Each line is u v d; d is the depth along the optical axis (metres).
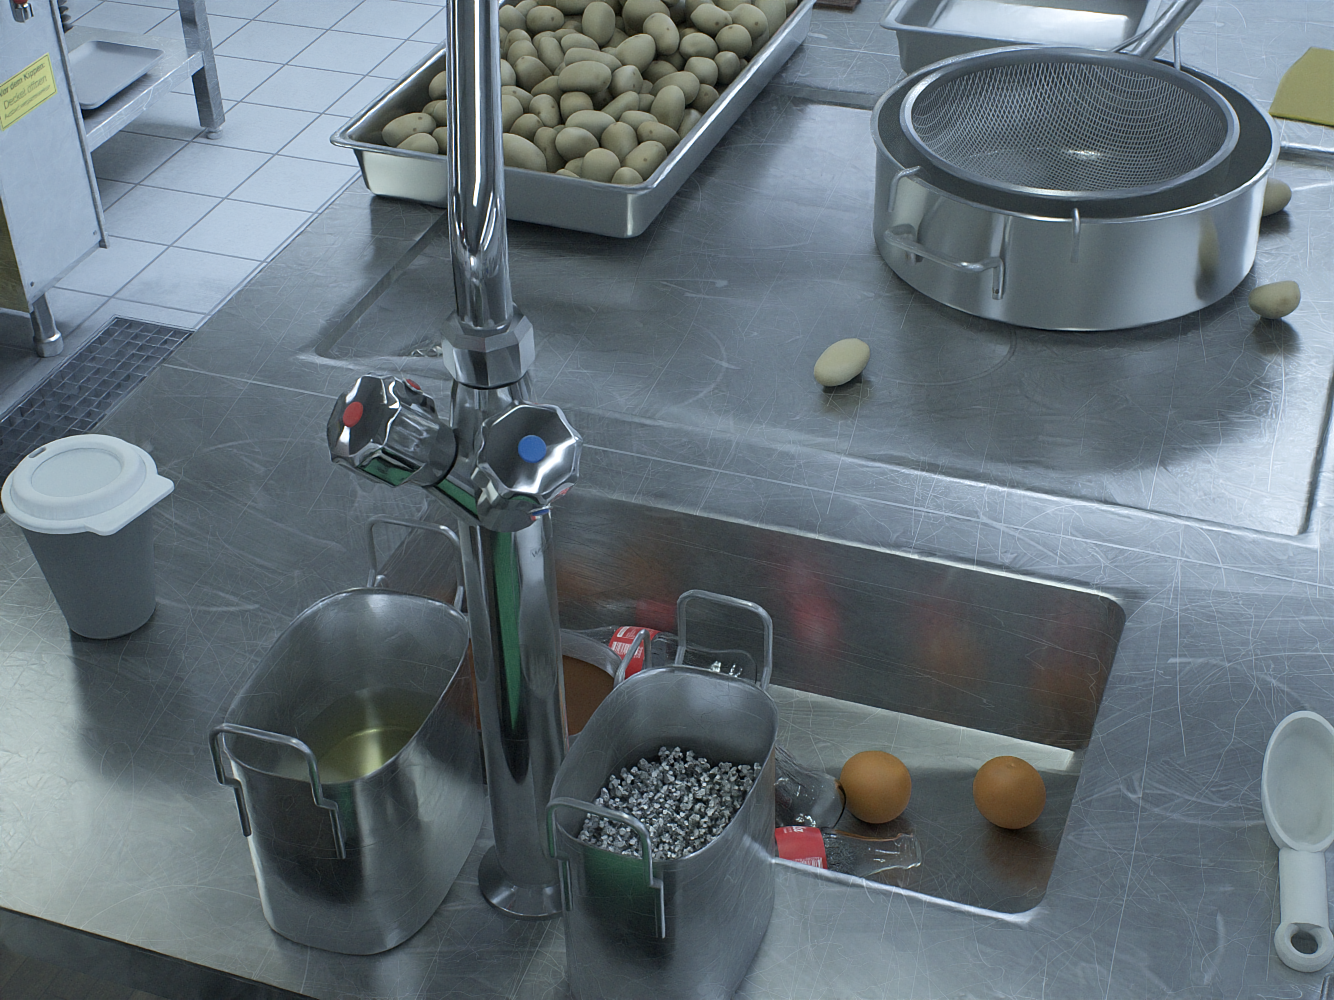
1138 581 1.395
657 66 1.982
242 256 3.738
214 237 3.801
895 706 1.506
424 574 1.505
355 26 4.599
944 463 1.541
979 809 1.400
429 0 4.712
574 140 1.834
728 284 1.770
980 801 1.394
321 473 1.528
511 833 1.136
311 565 1.436
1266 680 1.309
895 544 1.437
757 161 1.961
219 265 3.713
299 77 4.380
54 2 3.189
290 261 1.796
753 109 2.056
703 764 1.149
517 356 0.955
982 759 1.471
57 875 1.198
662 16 1.996
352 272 1.777
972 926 1.146
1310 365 1.638
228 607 1.400
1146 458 1.539
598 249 1.828
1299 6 2.196
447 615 1.174
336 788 1.061
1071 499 1.475
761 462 1.524
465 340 0.948
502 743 1.095
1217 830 1.202
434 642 1.196
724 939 1.070
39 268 3.288
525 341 0.959
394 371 1.643
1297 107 1.987
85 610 1.351
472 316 0.945
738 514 1.471
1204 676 1.314
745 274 1.784
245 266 3.707
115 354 3.482
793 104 2.063
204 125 4.126
